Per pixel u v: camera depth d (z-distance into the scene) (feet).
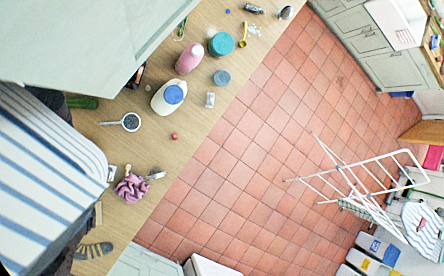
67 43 0.309
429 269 6.447
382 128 9.116
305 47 7.523
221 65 3.194
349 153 8.184
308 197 7.313
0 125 0.404
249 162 6.493
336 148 7.906
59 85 0.383
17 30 0.194
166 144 2.834
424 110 10.440
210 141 6.061
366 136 8.633
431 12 6.158
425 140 8.317
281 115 7.005
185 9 1.114
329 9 7.108
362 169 8.487
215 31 3.180
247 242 6.329
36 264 0.294
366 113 8.678
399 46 6.331
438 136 8.292
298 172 7.179
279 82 7.031
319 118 7.623
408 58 6.539
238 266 6.158
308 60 7.545
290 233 6.969
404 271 6.944
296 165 7.156
